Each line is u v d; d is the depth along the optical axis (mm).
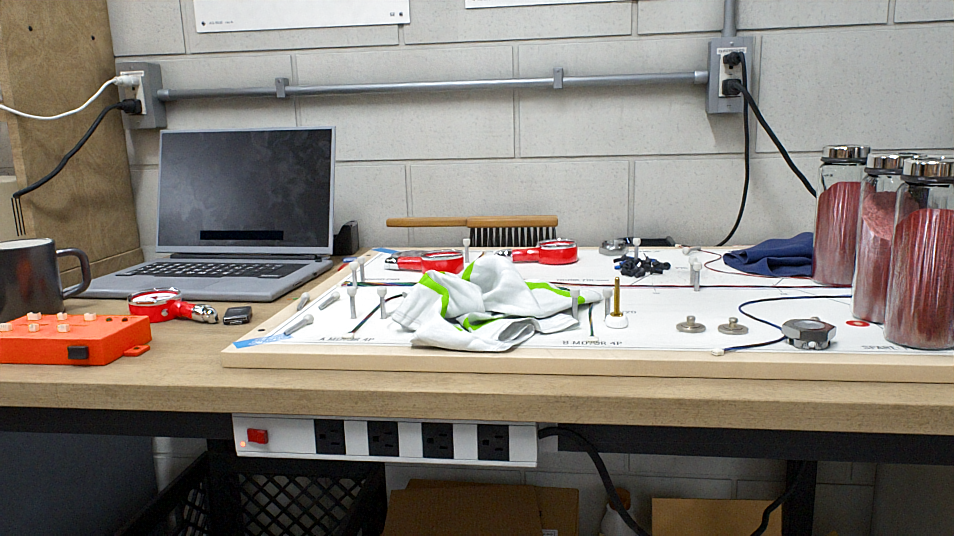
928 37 1153
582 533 1428
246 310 882
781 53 1187
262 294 953
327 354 693
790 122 1209
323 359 695
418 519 1015
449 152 1297
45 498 1181
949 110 1172
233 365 709
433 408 641
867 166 722
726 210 1253
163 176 1215
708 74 1184
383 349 699
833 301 821
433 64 1266
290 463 1239
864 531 1348
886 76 1174
